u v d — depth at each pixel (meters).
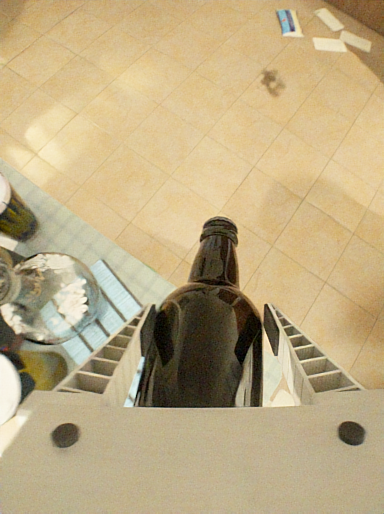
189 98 1.660
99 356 0.120
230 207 1.515
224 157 1.585
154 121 1.598
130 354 0.123
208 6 1.876
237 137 1.625
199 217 1.484
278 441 0.062
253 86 1.728
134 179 1.500
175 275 1.398
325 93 1.774
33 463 0.053
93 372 0.115
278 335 0.142
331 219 1.557
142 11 1.809
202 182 1.535
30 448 0.057
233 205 1.520
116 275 0.529
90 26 1.737
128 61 1.688
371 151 1.699
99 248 0.539
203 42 1.782
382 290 1.486
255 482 0.053
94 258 0.534
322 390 0.107
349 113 1.754
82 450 0.058
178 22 1.810
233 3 1.909
